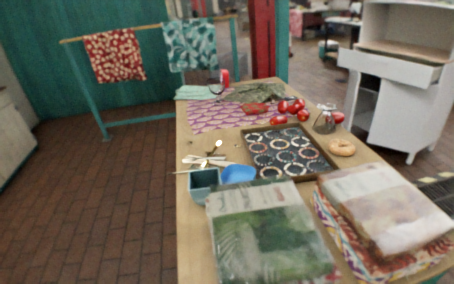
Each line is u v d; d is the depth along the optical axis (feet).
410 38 5.902
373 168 1.926
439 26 5.119
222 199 1.685
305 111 3.395
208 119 3.832
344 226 1.636
